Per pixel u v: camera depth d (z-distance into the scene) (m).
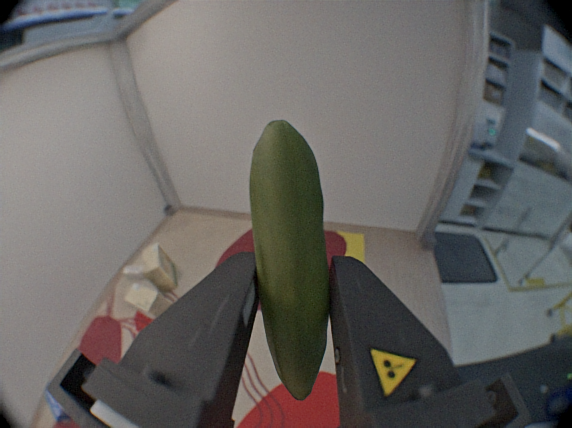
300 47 0.290
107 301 0.397
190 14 0.255
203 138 0.507
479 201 1.355
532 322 0.553
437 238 1.525
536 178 0.784
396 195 0.454
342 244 0.508
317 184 0.076
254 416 0.213
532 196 0.899
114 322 0.347
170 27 0.279
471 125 0.240
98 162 0.394
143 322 0.358
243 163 0.532
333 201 0.532
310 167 0.072
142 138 0.515
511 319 0.693
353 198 0.505
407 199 0.450
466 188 1.276
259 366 0.290
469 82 0.191
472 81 0.185
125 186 0.510
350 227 0.556
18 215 0.165
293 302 0.072
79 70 0.229
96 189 0.403
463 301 0.994
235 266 0.083
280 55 0.311
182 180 0.655
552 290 0.586
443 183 0.349
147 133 0.525
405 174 0.408
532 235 1.156
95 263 0.410
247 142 0.482
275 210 0.070
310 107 0.378
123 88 0.391
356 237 0.521
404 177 0.414
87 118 0.318
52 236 0.268
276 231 0.070
